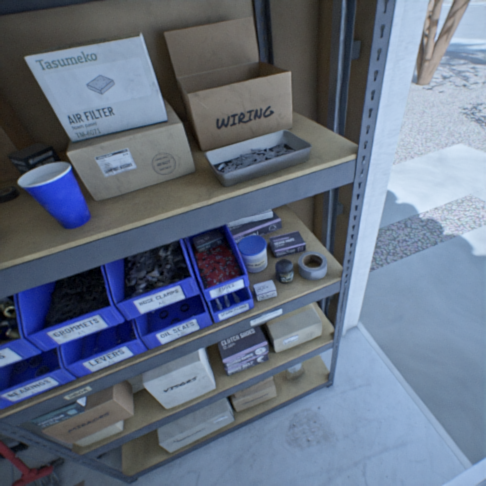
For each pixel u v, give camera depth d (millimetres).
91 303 780
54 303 819
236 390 1241
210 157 730
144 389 1236
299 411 1587
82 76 563
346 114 1081
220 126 800
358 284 1605
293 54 1096
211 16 934
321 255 1036
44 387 810
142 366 890
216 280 880
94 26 847
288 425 1543
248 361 1212
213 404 1425
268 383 1487
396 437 1443
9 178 853
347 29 853
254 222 1237
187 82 931
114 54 557
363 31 873
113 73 575
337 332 1257
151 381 996
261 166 648
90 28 847
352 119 1057
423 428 1457
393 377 1659
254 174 655
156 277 834
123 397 1046
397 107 975
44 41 828
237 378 1221
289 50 1083
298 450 1453
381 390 1615
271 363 1252
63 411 907
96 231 581
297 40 1072
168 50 947
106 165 636
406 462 1364
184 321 857
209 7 919
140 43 559
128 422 1144
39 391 812
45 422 913
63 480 1484
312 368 1661
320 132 825
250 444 1499
